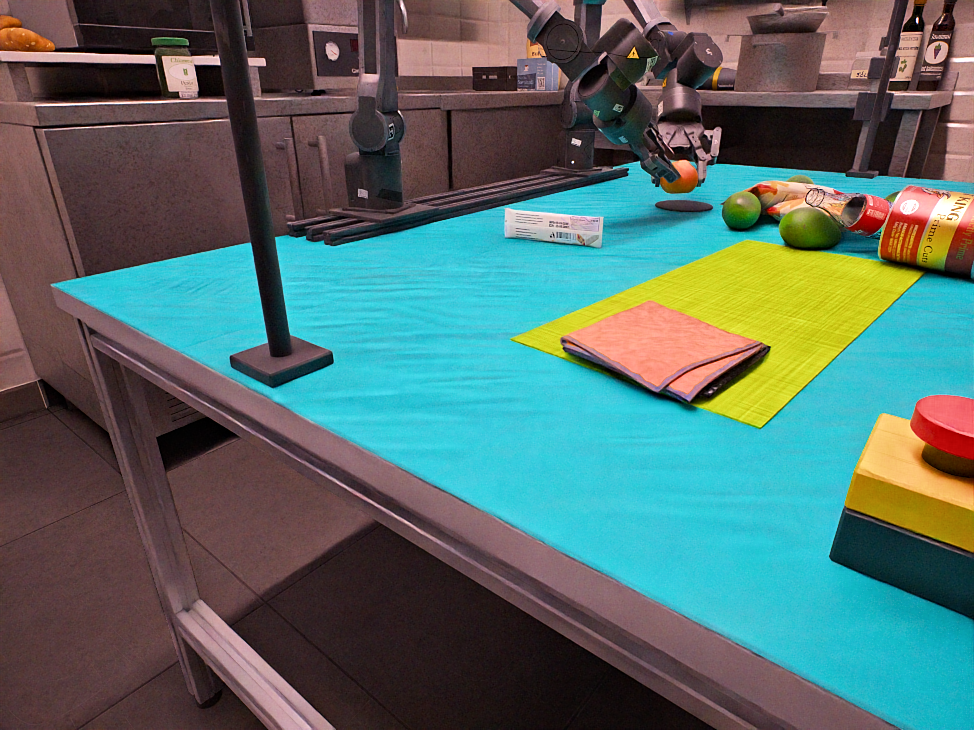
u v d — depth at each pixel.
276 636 1.130
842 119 2.259
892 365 0.501
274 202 1.564
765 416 0.422
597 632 0.326
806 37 1.925
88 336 0.718
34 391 1.886
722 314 0.607
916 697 0.232
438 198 1.131
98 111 1.217
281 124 1.523
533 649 1.102
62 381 1.689
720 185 1.364
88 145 1.219
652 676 0.307
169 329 0.581
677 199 1.205
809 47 1.940
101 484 1.560
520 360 0.513
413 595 1.218
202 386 0.525
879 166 2.234
